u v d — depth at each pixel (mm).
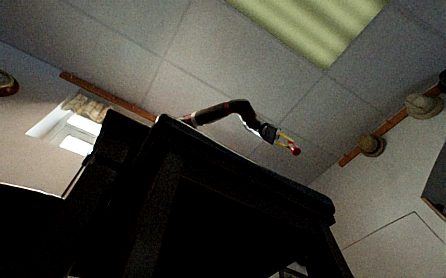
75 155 1634
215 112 1316
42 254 401
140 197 499
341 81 2150
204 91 2220
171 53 2023
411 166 2004
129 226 490
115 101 2197
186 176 412
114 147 620
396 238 1876
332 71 2098
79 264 1029
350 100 2258
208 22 1881
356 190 2331
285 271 1901
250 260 660
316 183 2820
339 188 2511
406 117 2225
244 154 2657
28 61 2003
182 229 580
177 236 598
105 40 1971
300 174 2823
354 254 2084
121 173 784
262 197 490
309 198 549
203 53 2020
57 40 1980
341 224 2310
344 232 2248
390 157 2183
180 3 1808
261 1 1795
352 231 2185
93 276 463
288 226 483
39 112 1718
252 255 645
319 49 1991
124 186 527
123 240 520
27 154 1476
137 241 273
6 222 563
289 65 2071
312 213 538
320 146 2578
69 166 1558
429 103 2016
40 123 1691
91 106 2038
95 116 2055
